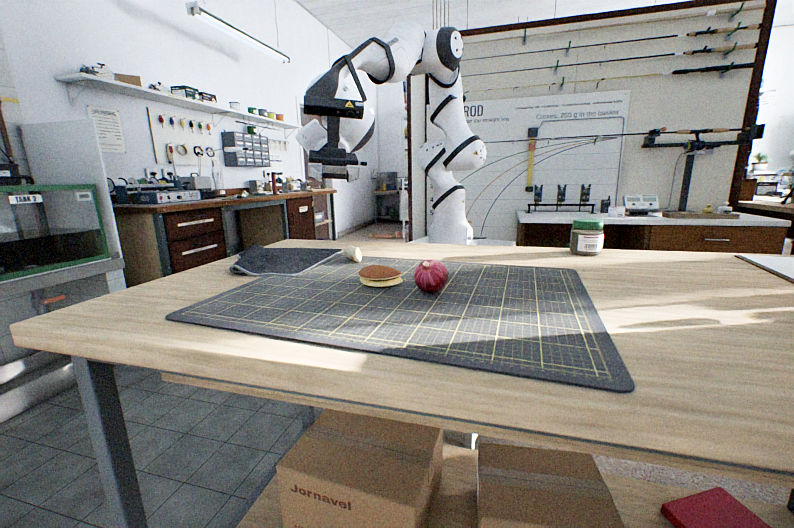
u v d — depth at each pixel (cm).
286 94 459.0
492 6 497.8
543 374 34.9
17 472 130.7
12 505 117.3
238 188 378.2
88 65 238.2
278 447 140.2
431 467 83.9
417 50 95.0
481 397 33.3
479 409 33.6
